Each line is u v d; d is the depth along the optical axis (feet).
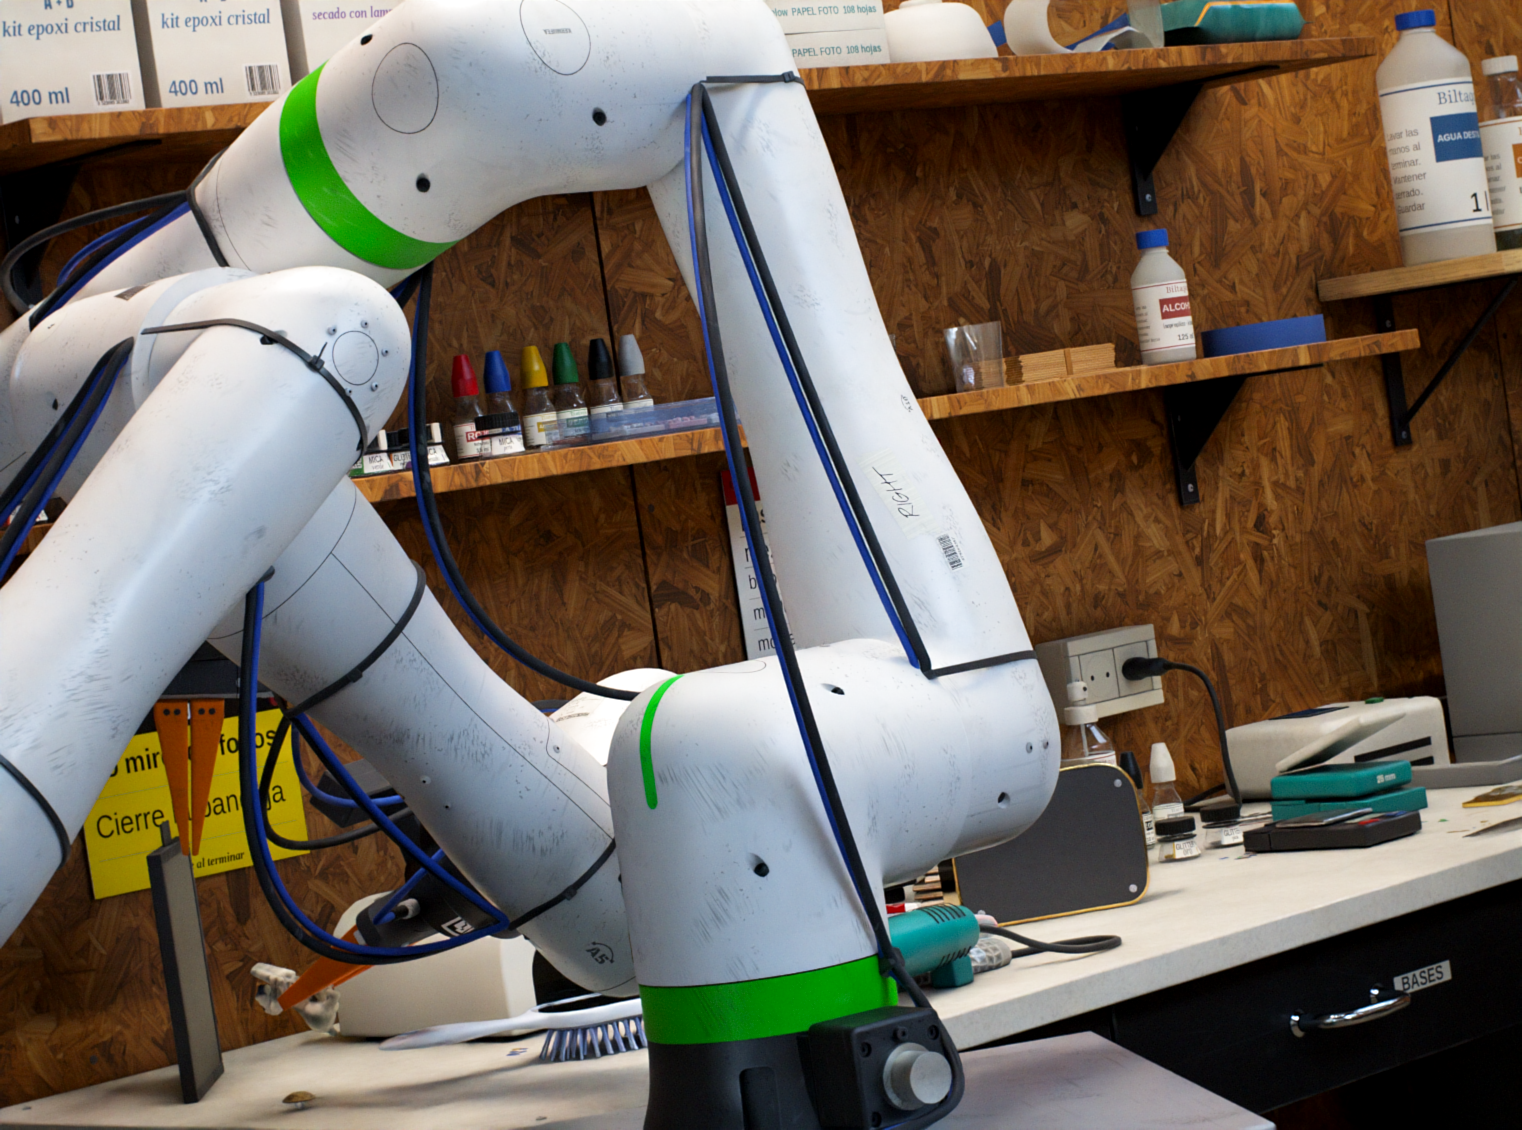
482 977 9.715
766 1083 7.230
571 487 11.227
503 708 8.093
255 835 7.672
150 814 10.166
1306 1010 10.100
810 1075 7.186
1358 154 13.742
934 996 9.422
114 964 10.076
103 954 10.056
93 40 9.707
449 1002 9.808
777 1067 7.202
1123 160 12.914
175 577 6.947
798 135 7.918
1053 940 10.092
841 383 7.814
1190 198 13.123
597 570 11.267
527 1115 8.540
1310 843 11.130
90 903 10.043
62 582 6.888
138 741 10.160
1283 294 13.406
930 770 7.461
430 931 8.957
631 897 7.333
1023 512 12.462
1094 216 12.797
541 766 8.110
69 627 6.841
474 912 8.785
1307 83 13.586
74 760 6.787
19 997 9.879
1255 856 11.209
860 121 12.117
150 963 10.150
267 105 9.768
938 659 7.669
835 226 7.908
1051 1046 8.054
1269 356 12.265
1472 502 14.019
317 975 9.060
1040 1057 7.939
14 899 6.715
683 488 11.511
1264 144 13.403
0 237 10.019
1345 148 13.697
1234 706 13.067
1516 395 14.245
